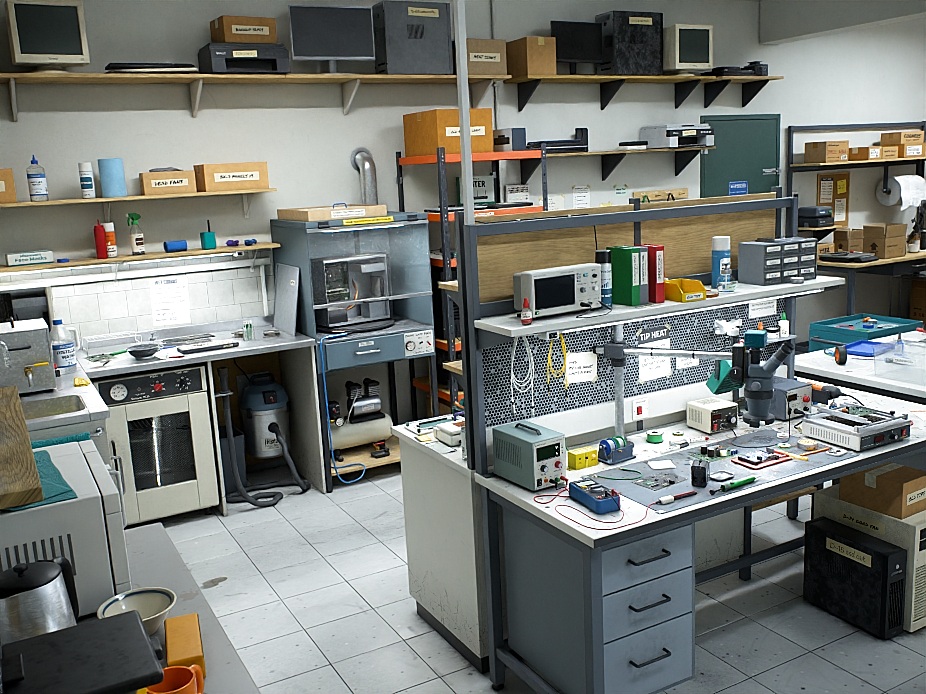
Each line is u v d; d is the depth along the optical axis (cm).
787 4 668.1
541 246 296.1
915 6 580.7
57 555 176.8
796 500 430.9
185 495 463.9
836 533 335.2
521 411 297.3
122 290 493.4
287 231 500.4
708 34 627.8
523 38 566.5
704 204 328.4
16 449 130.8
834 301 784.8
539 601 277.9
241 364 530.7
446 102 573.5
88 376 428.3
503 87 592.2
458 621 323.5
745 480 268.6
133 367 437.8
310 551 425.1
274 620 360.6
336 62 534.4
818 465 282.5
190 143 500.4
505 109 595.4
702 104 678.0
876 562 319.6
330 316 513.1
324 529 450.7
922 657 310.8
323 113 535.1
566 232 300.2
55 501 176.3
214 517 474.5
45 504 175.1
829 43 734.6
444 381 562.0
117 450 443.9
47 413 378.0
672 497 258.1
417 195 573.3
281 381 544.3
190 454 510.4
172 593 179.2
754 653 318.7
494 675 302.8
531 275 268.9
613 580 253.6
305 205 538.1
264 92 516.2
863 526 336.1
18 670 103.1
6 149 456.8
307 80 511.0
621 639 258.5
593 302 283.5
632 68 610.5
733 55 685.8
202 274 513.3
